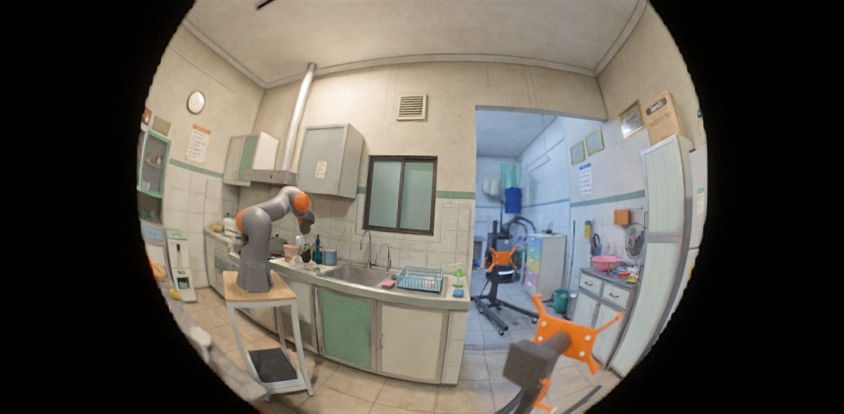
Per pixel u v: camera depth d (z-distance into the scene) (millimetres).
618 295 932
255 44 1647
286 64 2147
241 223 807
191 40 905
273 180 1634
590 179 2147
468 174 1850
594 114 1756
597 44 1384
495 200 5489
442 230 1777
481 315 2294
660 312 389
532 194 4328
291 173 1702
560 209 2944
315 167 1719
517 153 5319
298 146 2203
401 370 1064
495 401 779
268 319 1269
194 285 1200
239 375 191
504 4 1313
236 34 1372
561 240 2639
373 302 1195
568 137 2741
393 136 2031
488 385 980
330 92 2284
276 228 2035
